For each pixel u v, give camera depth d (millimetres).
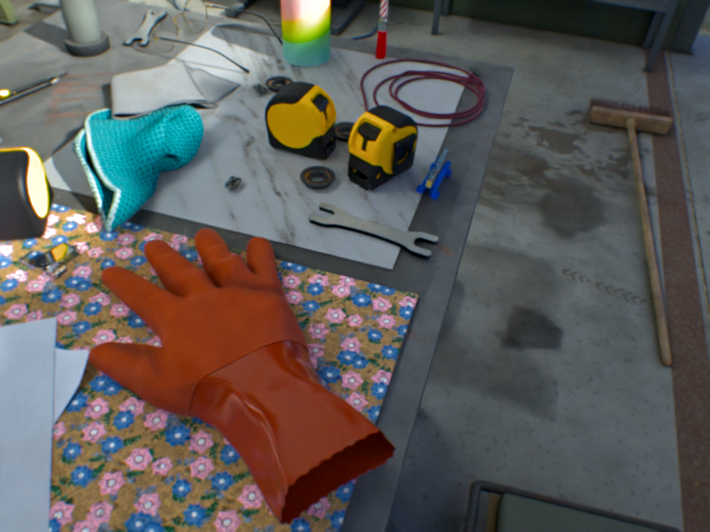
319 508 391
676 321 1673
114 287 499
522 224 1951
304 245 577
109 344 454
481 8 3134
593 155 2269
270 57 863
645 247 1869
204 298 470
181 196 622
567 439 1390
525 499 1160
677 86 2723
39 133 698
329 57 861
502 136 2335
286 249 574
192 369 415
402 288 544
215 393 411
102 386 450
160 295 479
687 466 1352
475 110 774
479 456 1349
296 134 664
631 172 2199
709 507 1284
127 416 433
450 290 546
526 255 1843
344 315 512
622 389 1498
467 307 1675
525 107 2510
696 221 2009
